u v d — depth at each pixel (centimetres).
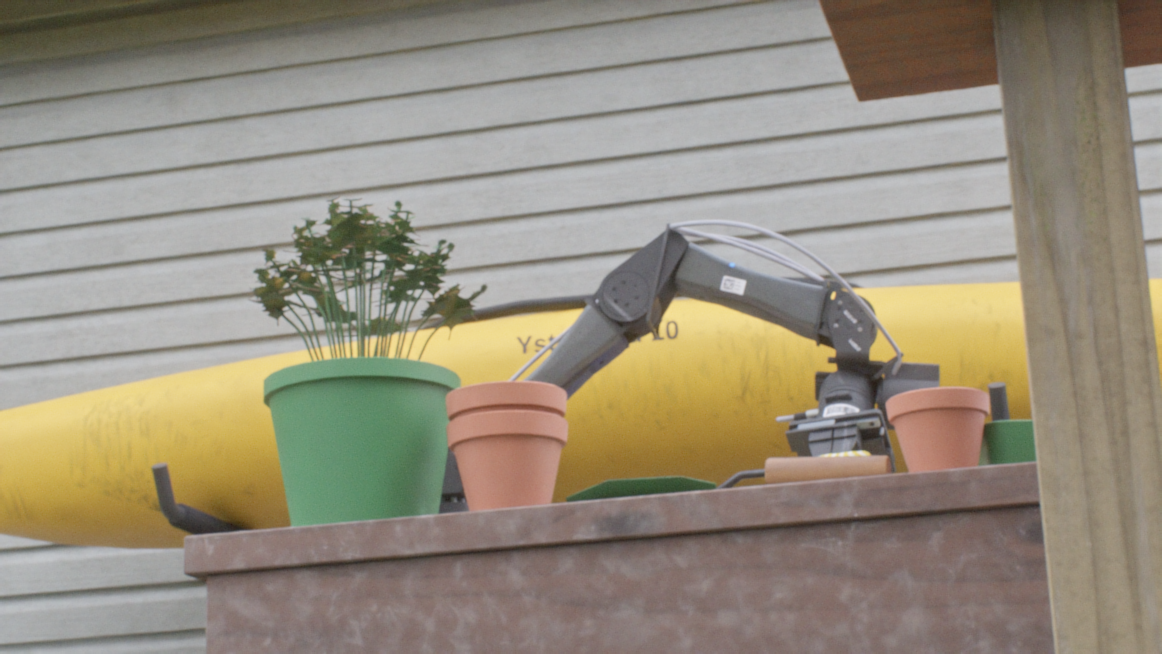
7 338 490.3
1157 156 436.4
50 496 410.1
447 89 480.2
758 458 376.0
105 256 489.3
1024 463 199.8
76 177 496.3
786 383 366.2
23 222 496.7
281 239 479.6
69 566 472.5
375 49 485.7
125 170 493.6
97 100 501.1
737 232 454.1
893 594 200.5
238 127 489.8
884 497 202.1
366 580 213.4
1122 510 155.6
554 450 218.5
